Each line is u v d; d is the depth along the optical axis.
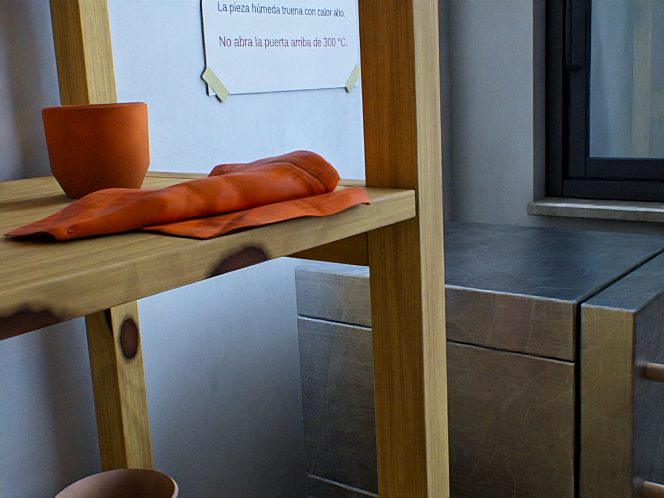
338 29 1.159
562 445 0.803
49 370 0.836
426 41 0.566
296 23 1.088
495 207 1.410
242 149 1.030
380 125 0.581
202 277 0.418
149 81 0.907
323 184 0.514
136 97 0.895
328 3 1.137
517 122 1.358
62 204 0.584
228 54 0.995
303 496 1.186
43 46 0.802
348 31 1.177
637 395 0.760
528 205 1.341
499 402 0.837
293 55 1.088
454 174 1.446
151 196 0.460
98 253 0.401
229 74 0.999
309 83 1.118
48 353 0.834
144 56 0.899
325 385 0.976
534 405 0.813
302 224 0.478
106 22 0.782
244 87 1.021
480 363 0.842
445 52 1.398
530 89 1.334
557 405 0.798
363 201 0.508
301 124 1.116
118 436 0.844
